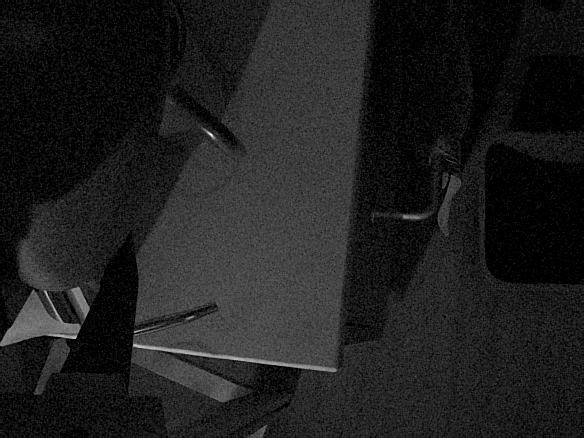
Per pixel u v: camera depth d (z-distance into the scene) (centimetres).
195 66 35.9
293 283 40.7
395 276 121.0
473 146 122.1
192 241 42.1
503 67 106.4
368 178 59.9
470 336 117.3
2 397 16.1
